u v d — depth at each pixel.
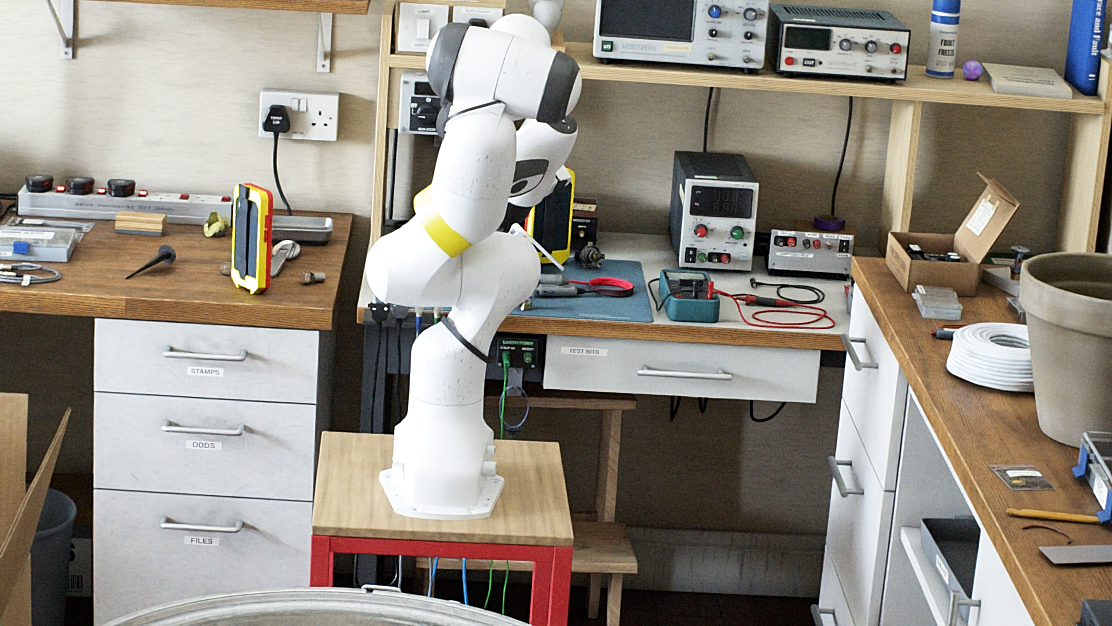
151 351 3.940
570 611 4.630
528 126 3.674
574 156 4.511
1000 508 2.790
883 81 4.263
